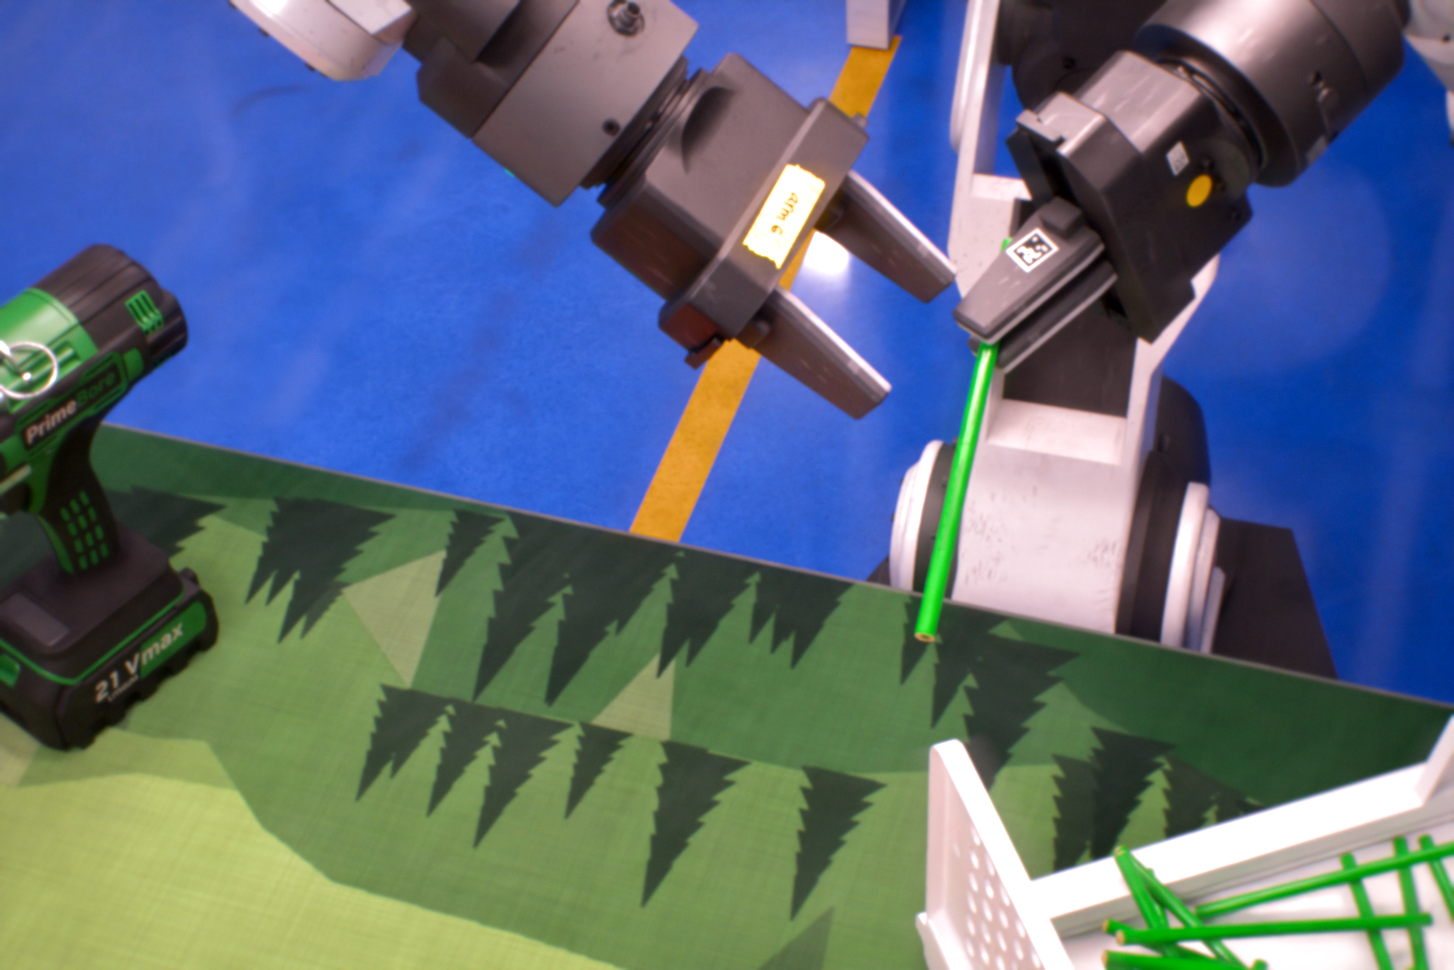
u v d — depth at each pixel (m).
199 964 1.347
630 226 0.990
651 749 1.431
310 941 1.354
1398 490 2.564
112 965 1.349
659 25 0.980
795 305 0.997
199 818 1.411
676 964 1.335
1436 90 2.988
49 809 1.420
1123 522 1.624
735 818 1.397
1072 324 1.629
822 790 1.407
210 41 3.151
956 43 3.084
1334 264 2.793
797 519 2.572
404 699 1.462
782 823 1.393
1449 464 2.585
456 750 1.436
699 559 1.525
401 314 2.801
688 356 0.999
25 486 1.362
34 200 2.960
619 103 0.969
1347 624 2.450
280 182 2.962
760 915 1.353
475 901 1.367
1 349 1.292
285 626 1.503
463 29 0.940
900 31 3.105
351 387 2.727
